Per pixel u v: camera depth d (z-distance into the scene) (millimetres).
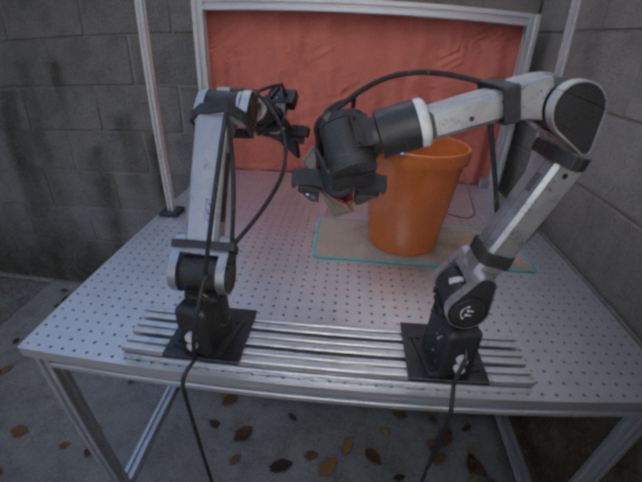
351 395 560
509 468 1168
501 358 578
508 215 449
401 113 384
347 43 1228
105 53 1377
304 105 1342
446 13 1104
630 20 752
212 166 526
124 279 779
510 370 555
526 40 1118
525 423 1110
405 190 799
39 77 1442
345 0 1111
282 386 561
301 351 591
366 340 620
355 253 913
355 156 392
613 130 820
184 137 1533
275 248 926
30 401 1302
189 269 517
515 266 884
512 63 1203
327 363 567
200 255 537
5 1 1289
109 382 1422
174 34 1333
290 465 1172
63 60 1399
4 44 1377
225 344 574
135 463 939
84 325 645
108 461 798
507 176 1422
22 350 586
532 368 596
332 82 1290
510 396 545
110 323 657
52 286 1959
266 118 781
